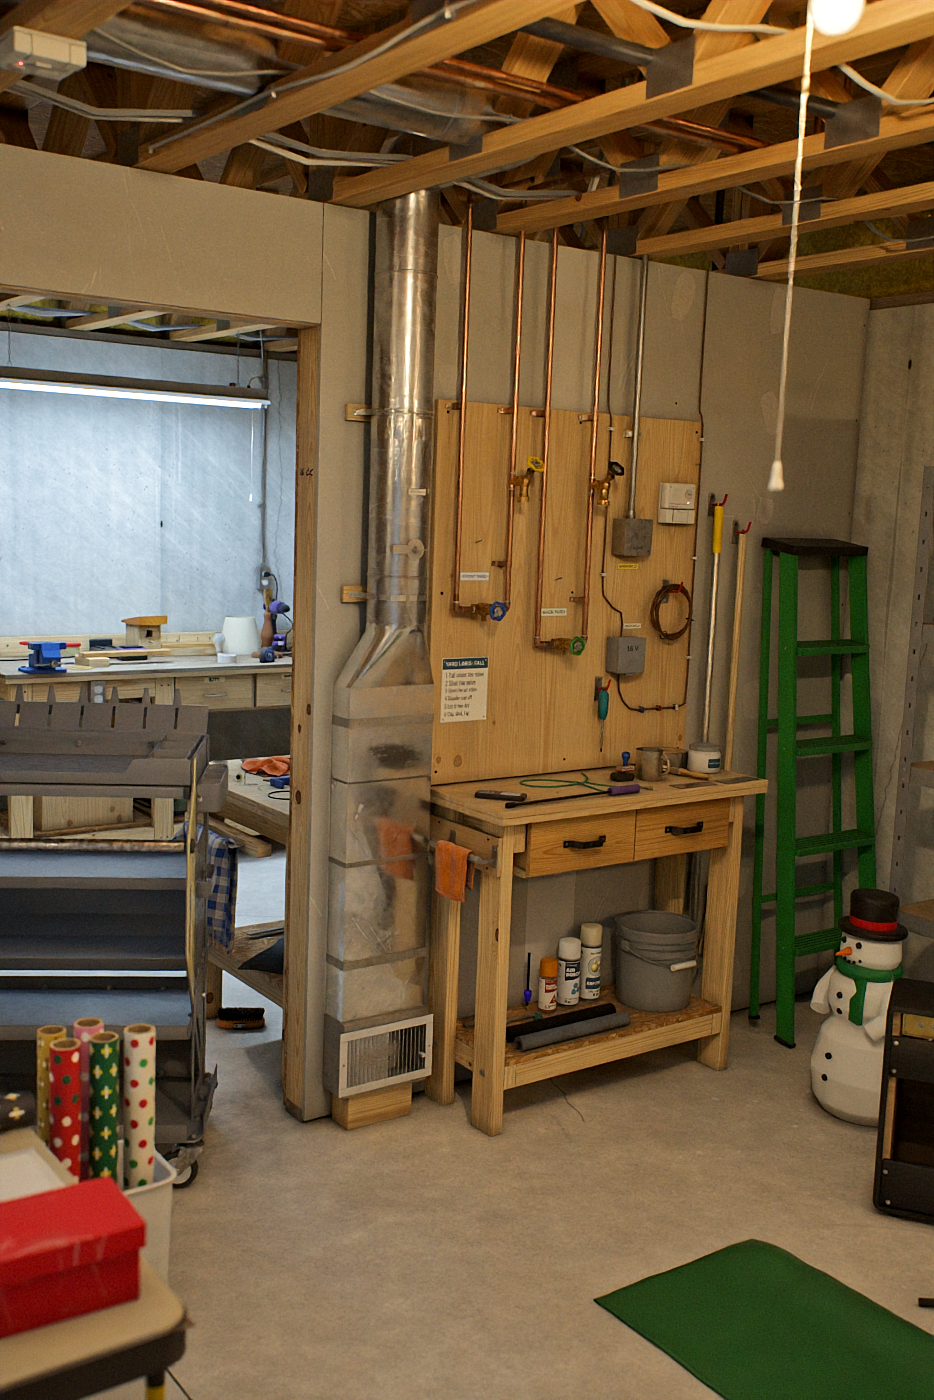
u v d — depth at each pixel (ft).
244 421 21.845
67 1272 5.097
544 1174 11.281
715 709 14.254
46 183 9.688
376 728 11.531
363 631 11.670
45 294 9.933
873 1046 12.271
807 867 15.439
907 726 12.810
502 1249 10.127
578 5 8.814
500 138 9.135
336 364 11.182
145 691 11.754
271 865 20.483
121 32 7.757
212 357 21.394
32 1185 6.090
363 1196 10.821
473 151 9.376
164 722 11.707
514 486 12.114
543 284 12.263
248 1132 11.841
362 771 11.510
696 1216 10.706
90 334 20.300
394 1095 12.167
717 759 13.339
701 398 13.548
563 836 11.839
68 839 10.231
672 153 10.122
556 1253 10.101
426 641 11.510
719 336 13.573
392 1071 12.362
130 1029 7.470
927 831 14.519
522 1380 8.635
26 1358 4.898
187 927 10.317
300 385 11.386
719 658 14.186
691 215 14.325
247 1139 11.712
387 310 10.929
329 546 11.370
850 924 12.462
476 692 12.367
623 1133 12.074
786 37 7.178
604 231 12.321
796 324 14.167
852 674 14.812
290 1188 10.908
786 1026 14.183
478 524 12.135
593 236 13.189
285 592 22.672
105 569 20.863
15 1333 5.023
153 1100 7.484
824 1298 9.475
